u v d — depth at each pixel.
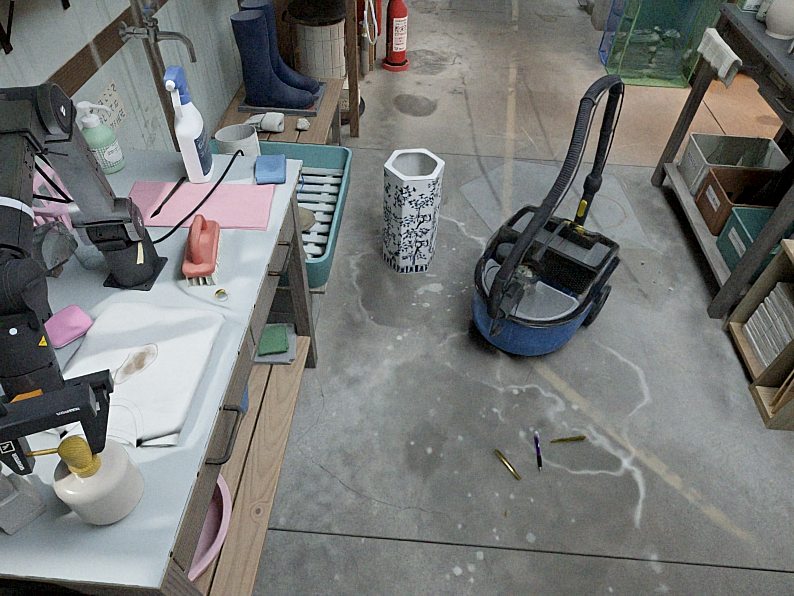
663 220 2.479
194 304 0.979
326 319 2.011
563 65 3.576
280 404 1.555
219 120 2.224
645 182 2.683
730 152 2.476
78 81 1.299
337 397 1.783
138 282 0.998
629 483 1.611
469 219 2.441
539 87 3.349
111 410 0.820
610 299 2.127
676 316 2.076
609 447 1.689
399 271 2.175
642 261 2.269
